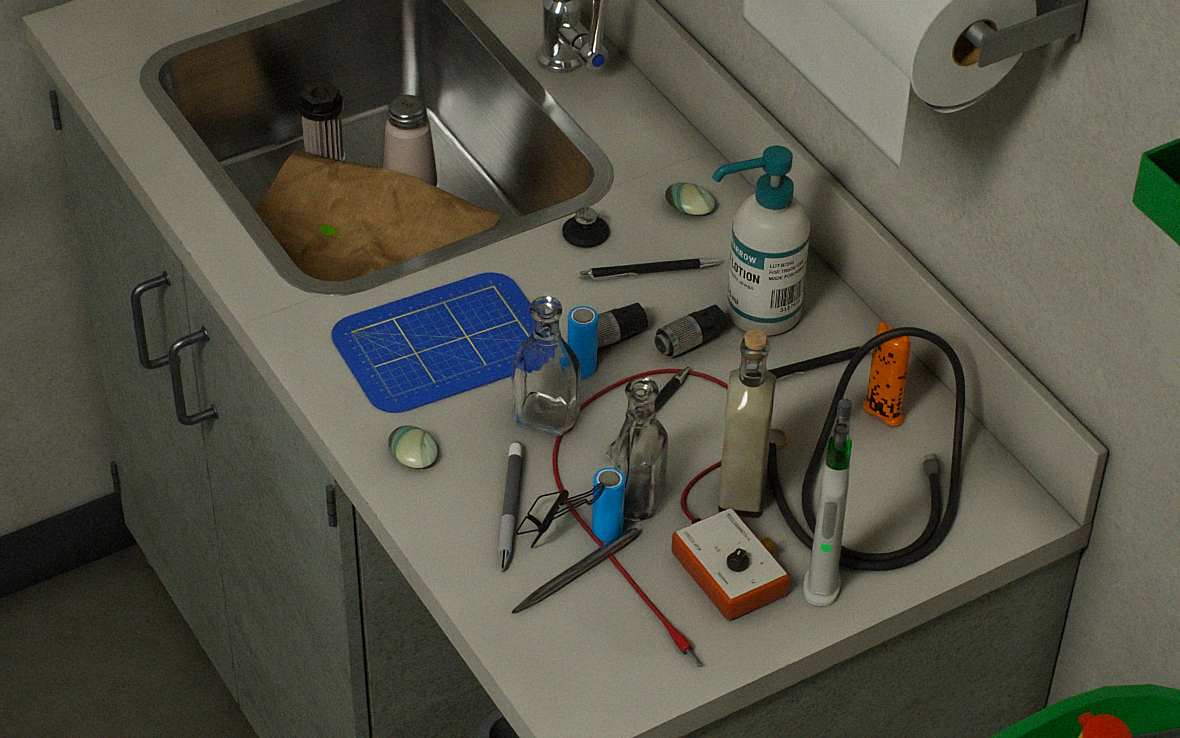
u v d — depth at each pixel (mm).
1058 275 2101
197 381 2631
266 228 2427
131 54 2616
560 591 2118
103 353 2975
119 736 3085
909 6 1898
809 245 2430
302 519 2464
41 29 2643
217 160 2721
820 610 2110
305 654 2644
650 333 2339
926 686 2225
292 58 2697
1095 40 1940
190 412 2705
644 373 2297
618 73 2611
